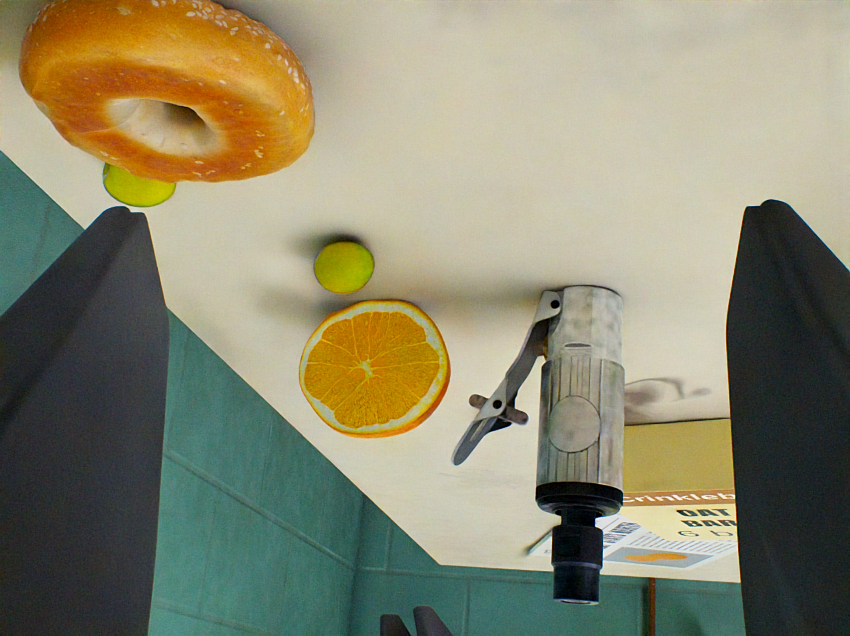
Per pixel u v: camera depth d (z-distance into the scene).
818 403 0.060
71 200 0.430
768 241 0.070
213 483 1.629
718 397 0.604
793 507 0.065
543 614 2.404
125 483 0.073
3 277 1.070
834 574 0.059
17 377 0.059
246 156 0.328
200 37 0.279
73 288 0.067
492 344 0.551
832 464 0.058
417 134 0.358
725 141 0.346
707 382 0.580
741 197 0.381
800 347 0.063
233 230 0.444
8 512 0.056
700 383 0.583
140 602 0.077
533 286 0.474
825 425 0.059
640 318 0.499
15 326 0.063
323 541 2.237
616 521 0.954
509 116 0.343
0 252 1.065
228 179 0.344
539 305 0.474
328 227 0.434
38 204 1.132
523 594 2.428
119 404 0.072
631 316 0.498
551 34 0.300
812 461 0.061
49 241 1.155
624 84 0.320
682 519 0.721
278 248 0.458
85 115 0.313
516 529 1.071
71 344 0.064
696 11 0.285
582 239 0.424
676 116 0.335
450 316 0.518
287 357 0.601
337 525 2.345
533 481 0.853
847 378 0.057
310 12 0.300
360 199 0.407
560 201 0.395
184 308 0.539
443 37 0.306
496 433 0.721
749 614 0.075
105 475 0.069
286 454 1.981
